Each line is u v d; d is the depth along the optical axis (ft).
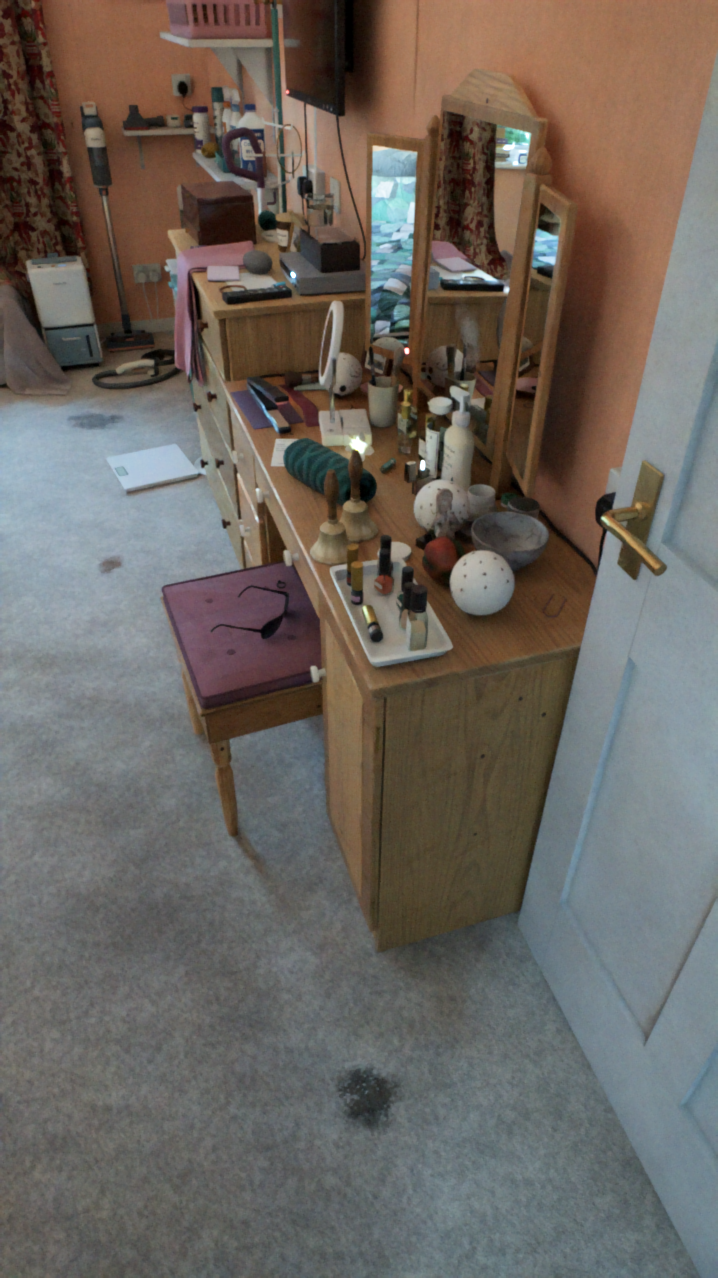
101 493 10.218
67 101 12.682
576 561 4.635
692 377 2.836
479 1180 4.312
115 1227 4.135
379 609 4.239
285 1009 5.032
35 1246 4.069
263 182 8.988
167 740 6.840
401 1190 4.273
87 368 13.629
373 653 3.955
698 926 3.506
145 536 9.414
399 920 5.168
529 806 4.840
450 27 5.078
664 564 2.922
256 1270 4.000
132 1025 4.946
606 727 3.850
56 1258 4.031
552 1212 4.201
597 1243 4.098
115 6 12.175
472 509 4.945
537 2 4.151
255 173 8.922
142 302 14.780
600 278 4.075
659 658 3.338
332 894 5.679
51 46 12.224
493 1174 4.335
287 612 5.726
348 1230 4.133
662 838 3.648
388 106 6.254
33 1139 4.449
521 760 4.535
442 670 3.874
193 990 5.123
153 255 14.369
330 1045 4.861
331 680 4.758
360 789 4.543
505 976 5.213
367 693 3.831
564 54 4.016
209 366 7.615
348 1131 4.493
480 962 5.287
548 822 4.680
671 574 3.158
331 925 5.489
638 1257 4.054
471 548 4.735
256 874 5.803
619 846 4.035
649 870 3.806
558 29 4.025
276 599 5.852
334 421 5.899
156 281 14.467
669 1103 3.944
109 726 6.965
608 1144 4.453
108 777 6.511
